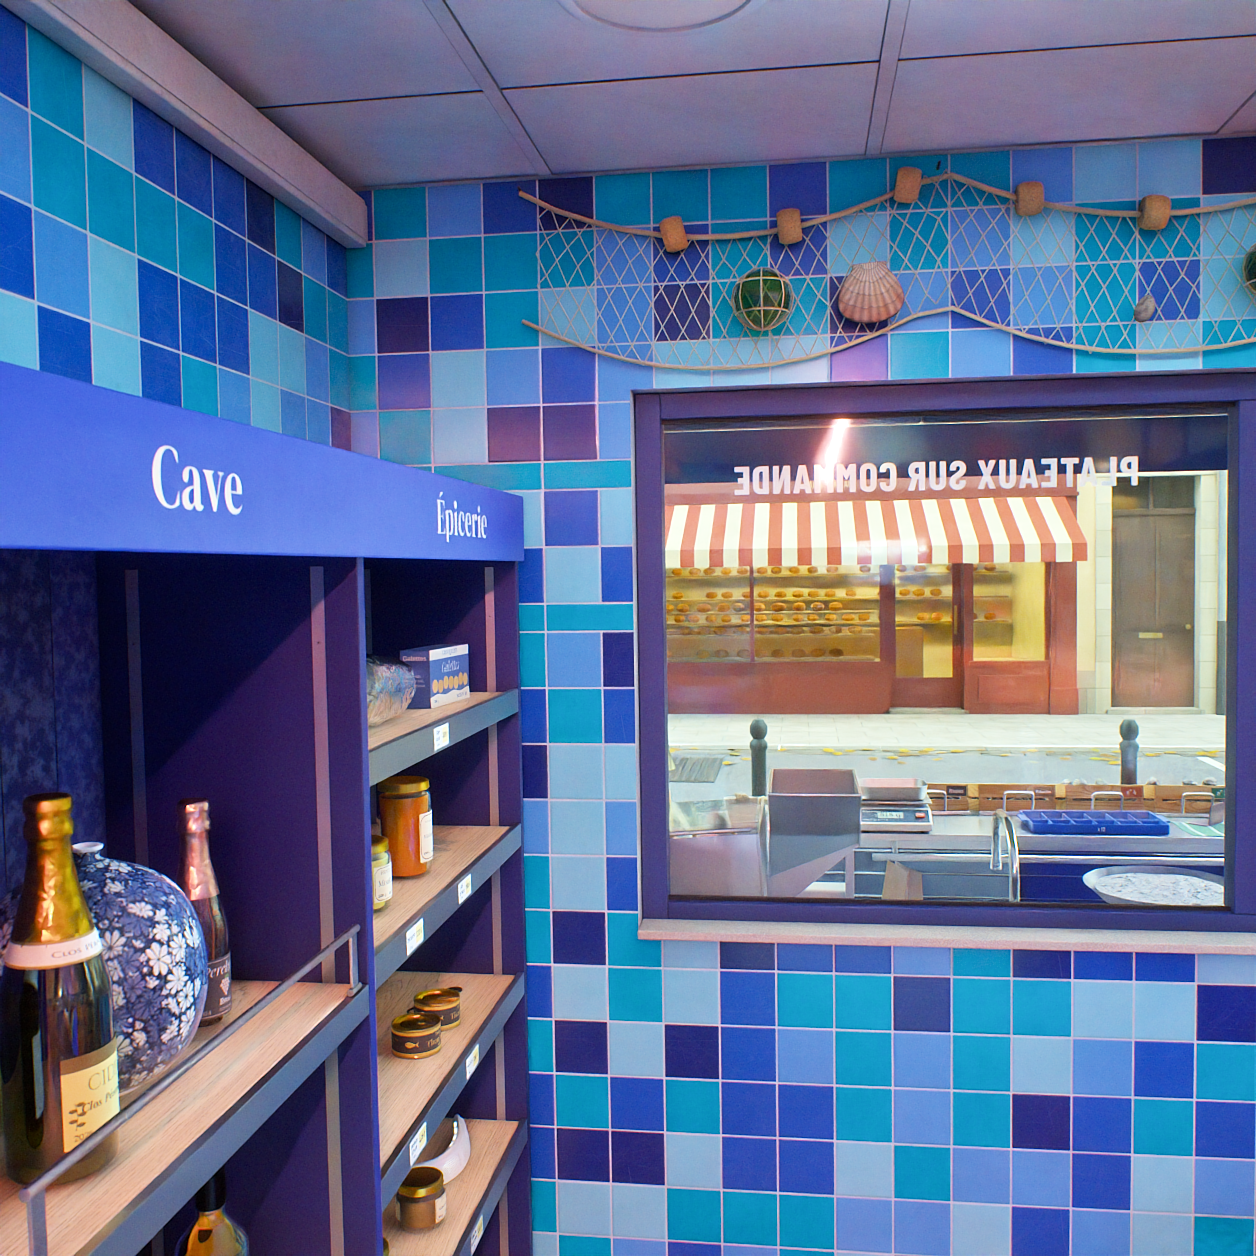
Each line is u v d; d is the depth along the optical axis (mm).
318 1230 1444
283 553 1168
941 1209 2227
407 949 1558
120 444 887
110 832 1456
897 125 1997
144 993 1072
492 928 2216
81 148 1442
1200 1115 2153
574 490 2256
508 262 2252
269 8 1547
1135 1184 2175
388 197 2278
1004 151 2117
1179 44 1697
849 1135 2245
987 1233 2217
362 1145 1431
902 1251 2242
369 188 2270
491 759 2199
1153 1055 2159
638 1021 2291
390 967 1494
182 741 1437
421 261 2275
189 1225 1468
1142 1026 2159
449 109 1899
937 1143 2222
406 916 1630
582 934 2297
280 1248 1453
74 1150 848
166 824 1445
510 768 2196
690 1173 2291
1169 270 2088
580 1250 2330
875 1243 2248
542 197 2237
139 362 1568
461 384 2276
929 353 2153
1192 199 2077
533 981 2316
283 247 2013
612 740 2270
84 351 1447
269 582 1411
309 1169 1442
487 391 2270
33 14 1315
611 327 2231
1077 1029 2176
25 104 1337
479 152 2097
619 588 2253
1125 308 2102
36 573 1329
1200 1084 2150
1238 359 2080
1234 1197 2152
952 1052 2210
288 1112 1442
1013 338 2131
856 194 2156
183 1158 997
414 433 2294
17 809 1292
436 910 1685
